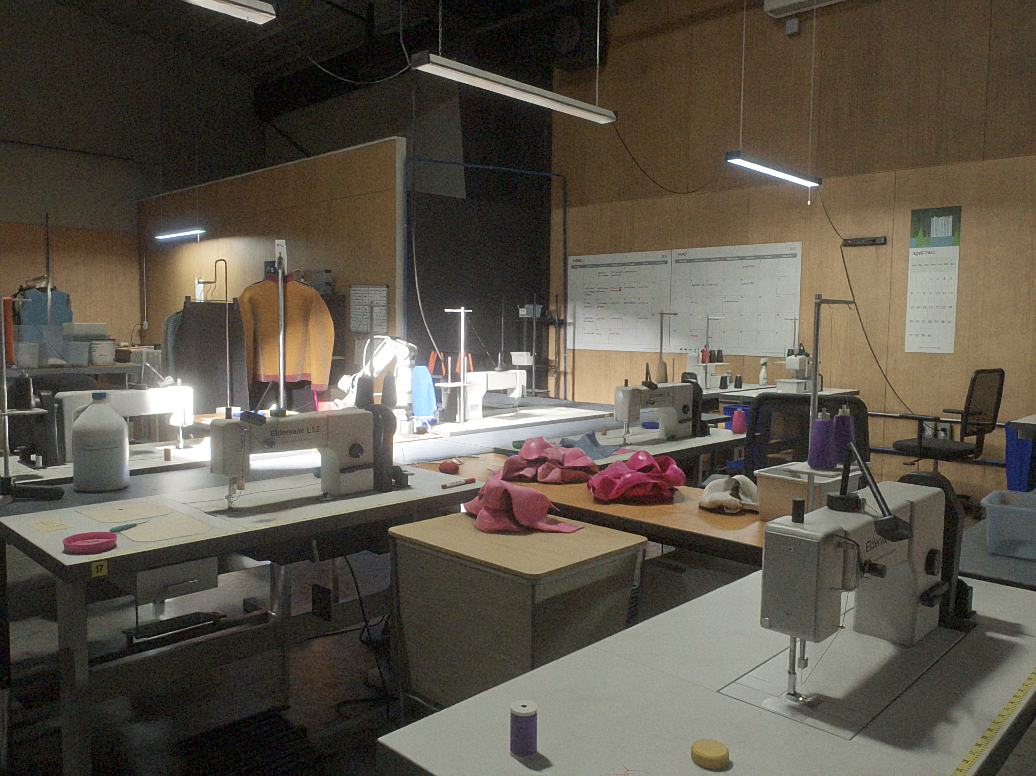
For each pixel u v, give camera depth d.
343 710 2.603
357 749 2.366
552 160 8.529
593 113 3.860
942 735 0.979
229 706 2.619
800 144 6.648
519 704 0.929
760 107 6.876
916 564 1.229
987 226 5.726
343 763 2.290
